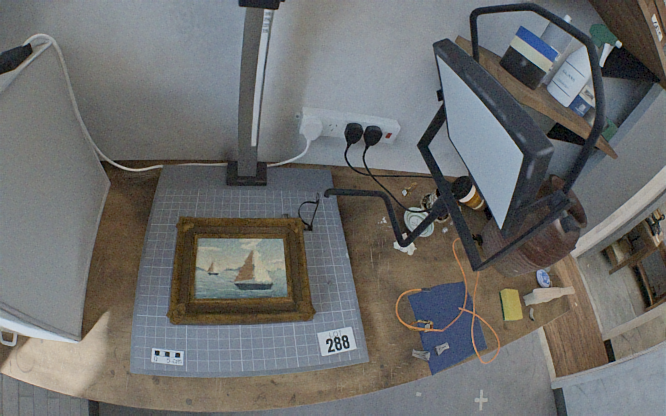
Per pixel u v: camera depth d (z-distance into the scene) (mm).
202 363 391
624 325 1501
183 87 499
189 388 381
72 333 334
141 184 590
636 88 535
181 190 576
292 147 709
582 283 2123
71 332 332
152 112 529
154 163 635
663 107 380
